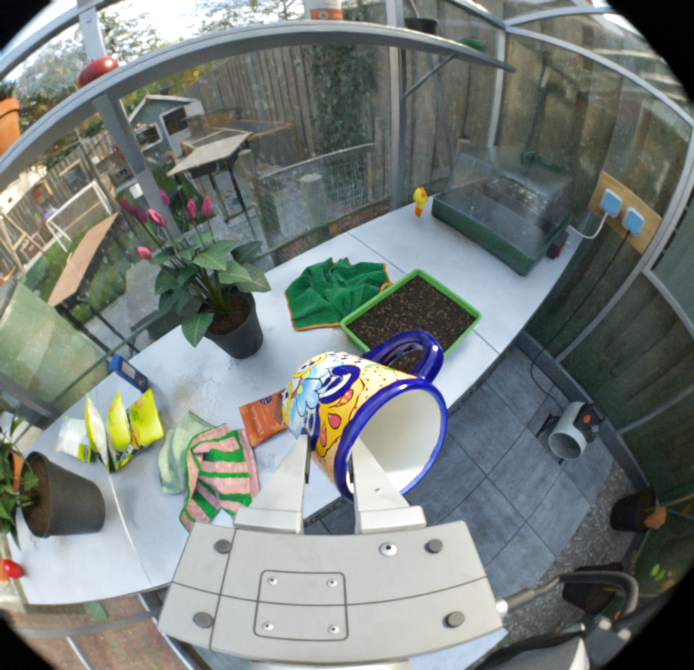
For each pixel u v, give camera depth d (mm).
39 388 509
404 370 428
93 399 491
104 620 477
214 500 354
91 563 253
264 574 63
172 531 328
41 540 242
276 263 1542
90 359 780
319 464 153
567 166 685
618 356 833
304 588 58
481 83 731
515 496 906
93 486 347
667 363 525
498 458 1033
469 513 915
